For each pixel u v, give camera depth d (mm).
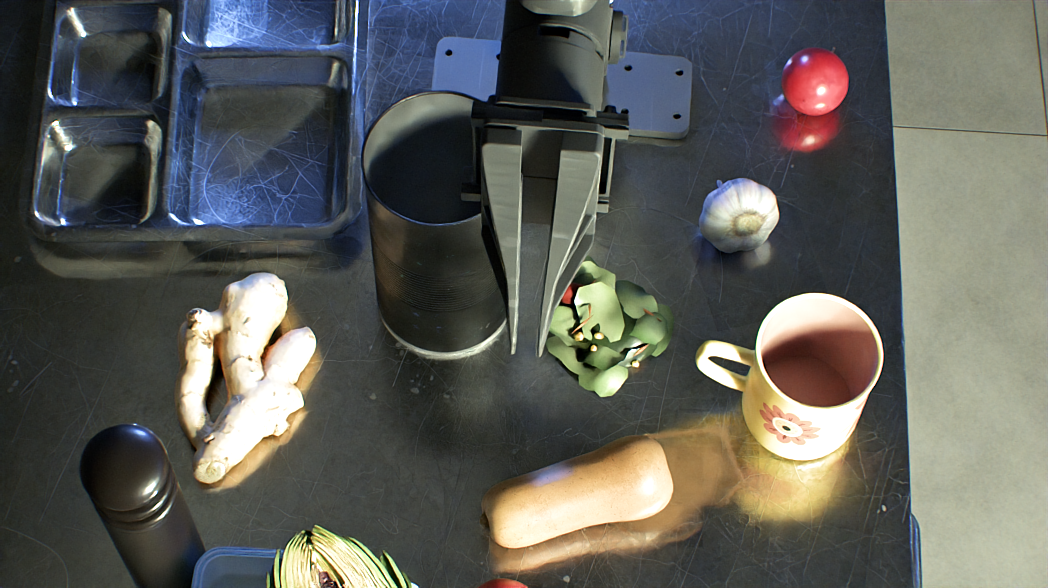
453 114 1316
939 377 2384
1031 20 2616
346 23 1531
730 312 1449
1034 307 2427
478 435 1403
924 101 2555
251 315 1396
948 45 2595
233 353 1391
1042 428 2356
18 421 1401
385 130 1303
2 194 1482
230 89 1523
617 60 1446
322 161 1498
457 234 1265
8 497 1376
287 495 1381
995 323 2417
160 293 1448
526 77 1028
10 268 1455
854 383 1394
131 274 1454
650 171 1499
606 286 1416
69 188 1485
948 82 2569
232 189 1486
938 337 2407
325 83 1523
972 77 2574
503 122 987
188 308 1443
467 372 1424
